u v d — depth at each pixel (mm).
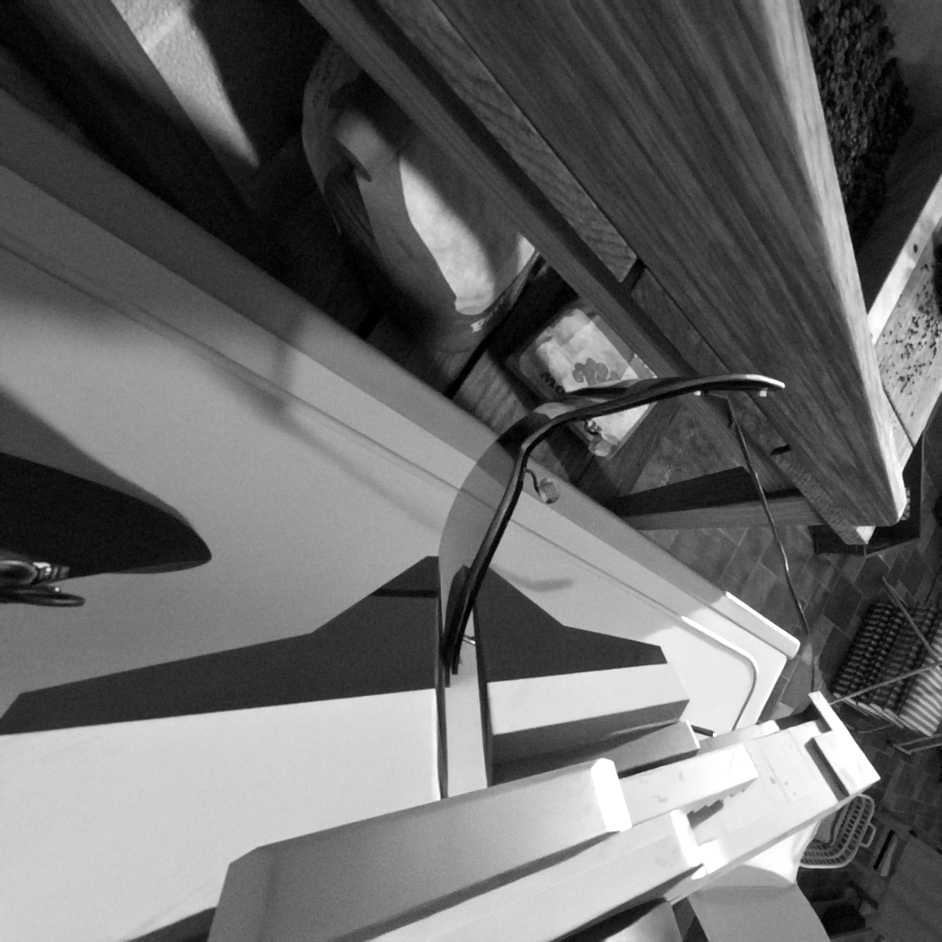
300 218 512
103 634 140
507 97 140
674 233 157
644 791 65
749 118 114
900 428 328
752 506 393
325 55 354
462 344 605
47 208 119
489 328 601
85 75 267
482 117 151
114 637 142
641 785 66
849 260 147
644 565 264
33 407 124
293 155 512
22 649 131
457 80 142
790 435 243
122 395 133
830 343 170
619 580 256
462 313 506
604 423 740
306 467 162
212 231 401
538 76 129
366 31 157
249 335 146
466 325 540
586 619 248
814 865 1620
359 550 177
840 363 177
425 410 180
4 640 129
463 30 127
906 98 326
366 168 312
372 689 59
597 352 688
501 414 688
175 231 132
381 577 184
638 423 780
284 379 154
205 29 365
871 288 283
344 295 549
